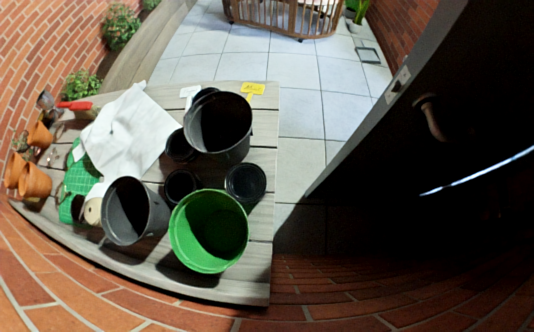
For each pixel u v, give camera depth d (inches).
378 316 8.83
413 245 41.87
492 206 20.59
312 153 51.06
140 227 14.63
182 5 70.41
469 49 5.15
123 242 10.81
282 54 63.89
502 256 10.21
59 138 18.79
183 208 11.75
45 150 18.25
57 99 34.01
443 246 31.35
